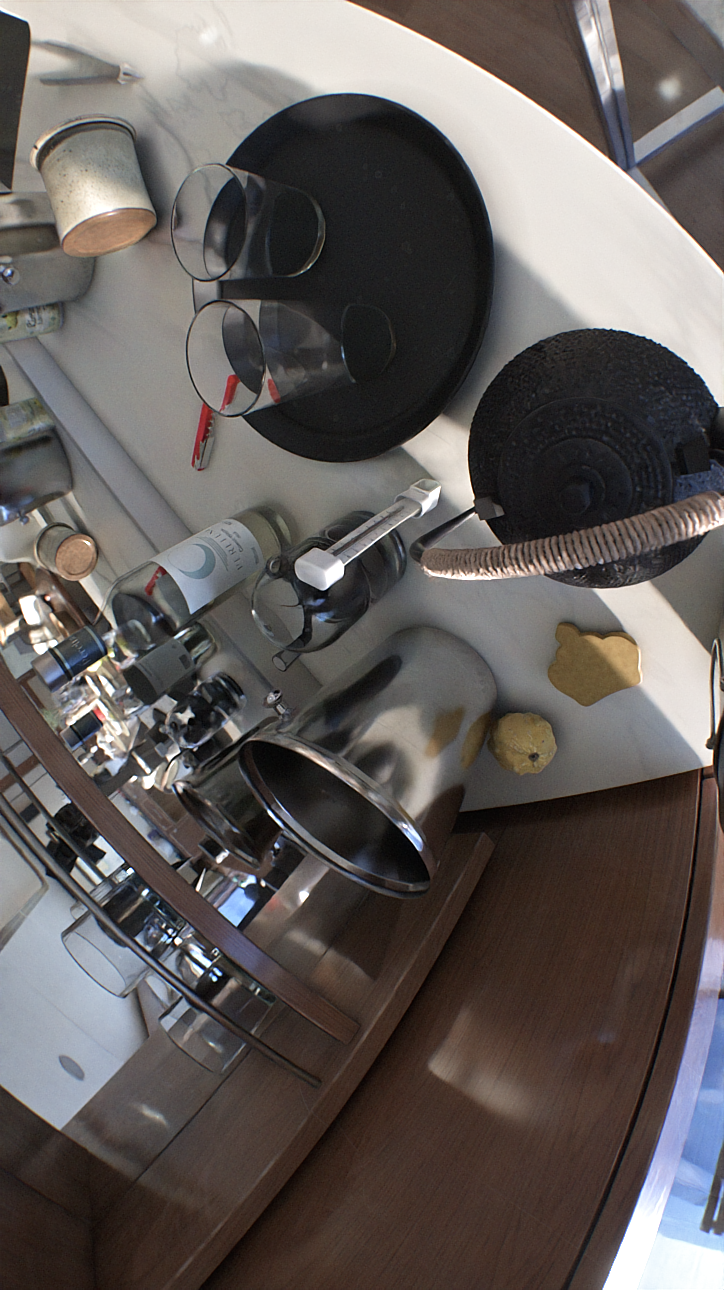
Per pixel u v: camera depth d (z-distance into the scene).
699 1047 0.179
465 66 0.158
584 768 0.421
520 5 0.447
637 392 0.171
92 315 0.484
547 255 0.214
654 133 0.458
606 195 0.173
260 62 0.204
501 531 0.259
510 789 0.508
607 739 0.385
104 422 0.602
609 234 0.186
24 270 0.360
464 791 0.350
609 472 0.188
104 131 0.246
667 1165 0.127
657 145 0.470
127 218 0.309
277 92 0.217
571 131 0.160
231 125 0.250
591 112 0.551
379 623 0.488
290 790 0.434
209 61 0.216
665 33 0.364
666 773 0.361
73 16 0.214
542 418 0.196
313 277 0.303
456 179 0.205
